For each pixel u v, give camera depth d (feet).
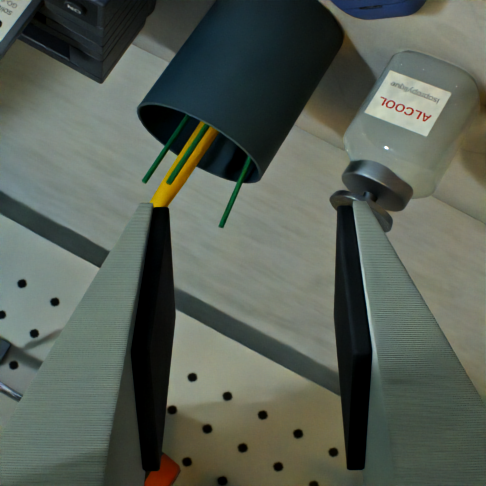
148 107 2.104
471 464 0.331
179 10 2.383
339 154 2.644
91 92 2.666
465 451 0.337
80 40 2.161
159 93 1.995
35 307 2.445
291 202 2.605
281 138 2.050
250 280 2.549
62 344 0.391
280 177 2.622
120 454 0.368
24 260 2.475
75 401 0.362
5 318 2.436
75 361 0.382
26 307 2.444
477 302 2.553
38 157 2.614
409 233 2.594
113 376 0.374
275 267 2.559
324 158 2.639
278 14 2.015
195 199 2.599
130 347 0.401
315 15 2.039
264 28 2.004
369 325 0.412
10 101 2.653
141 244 0.455
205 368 2.421
